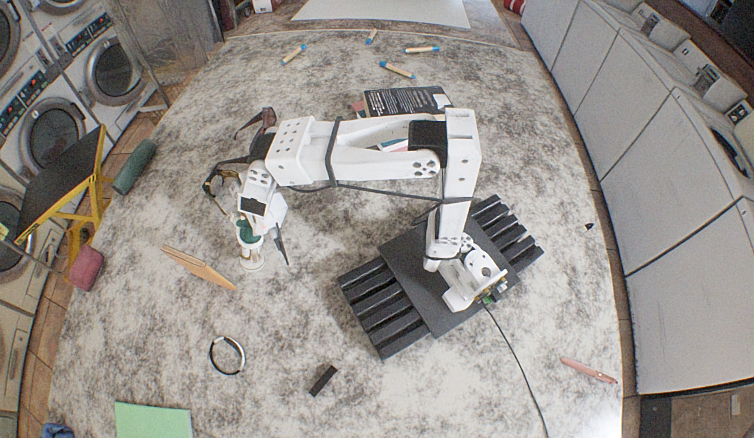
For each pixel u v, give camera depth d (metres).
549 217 0.521
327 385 0.381
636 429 0.950
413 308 0.439
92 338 0.377
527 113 0.673
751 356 0.432
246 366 0.388
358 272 0.424
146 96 1.130
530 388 0.368
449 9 1.025
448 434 0.346
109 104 1.665
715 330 0.651
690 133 0.863
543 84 0.752
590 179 1.739
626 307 1.297
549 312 0.431
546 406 0.357
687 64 1.108
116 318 0.403
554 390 0.368
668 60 1.102
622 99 1.377
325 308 0.437
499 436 0.340
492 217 0.472
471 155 0.192
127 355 0.373
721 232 0.696
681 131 0.922
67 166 0.967
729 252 0.644
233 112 0.663
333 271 0.467
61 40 1.036
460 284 0.388
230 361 0.389
